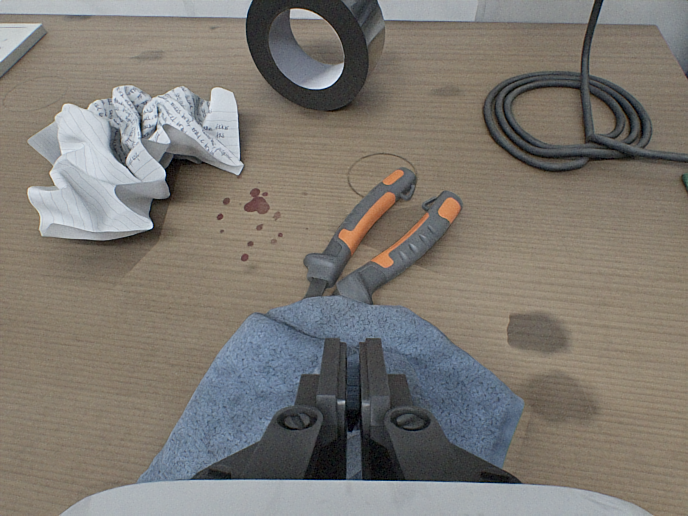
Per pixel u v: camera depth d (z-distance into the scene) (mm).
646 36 514
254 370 263
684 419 260
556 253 336
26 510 251
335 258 318
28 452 270
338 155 419
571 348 290
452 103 458
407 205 375
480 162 402
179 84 510
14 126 478
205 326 316
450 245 347
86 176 378
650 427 258
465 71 492
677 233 341
